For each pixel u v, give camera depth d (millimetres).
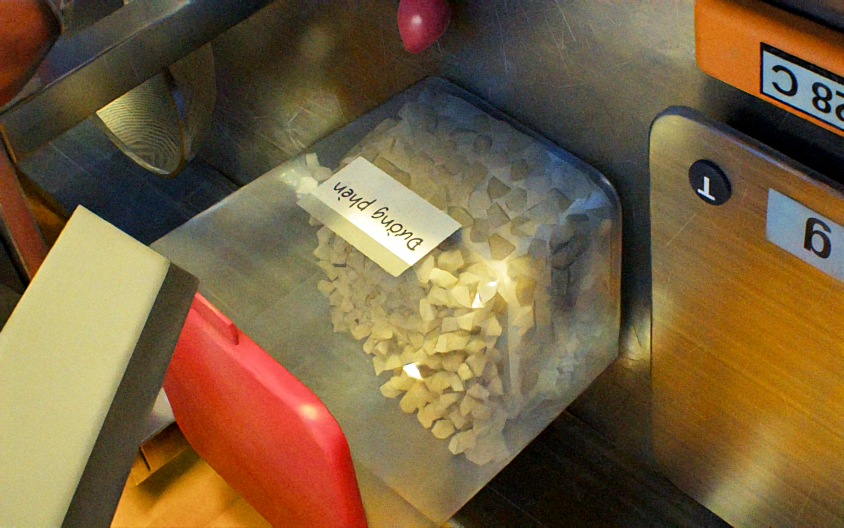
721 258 483
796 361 482
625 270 570
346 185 538
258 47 718
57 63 544
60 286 54
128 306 56
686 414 563
